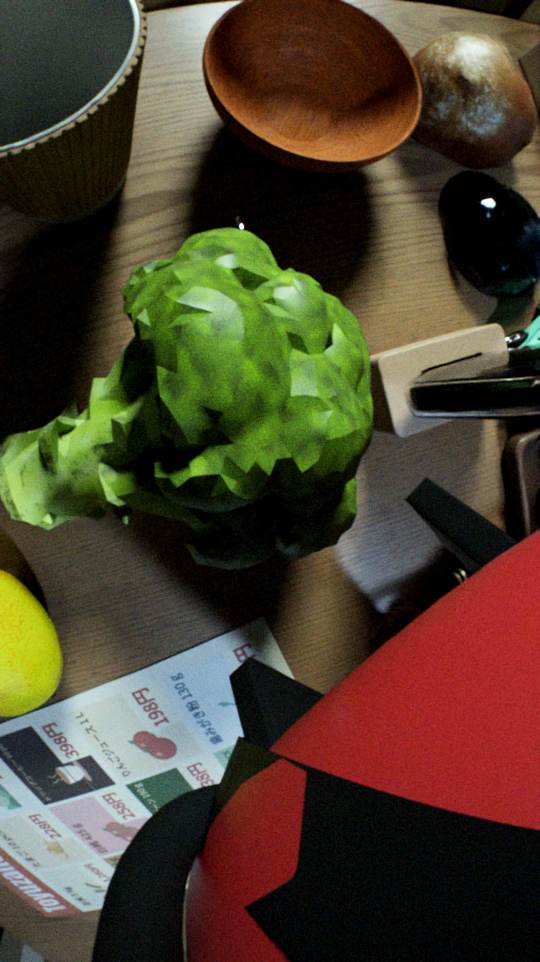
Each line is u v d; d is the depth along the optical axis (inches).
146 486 6.72
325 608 11.40
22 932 12.49
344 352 5.66
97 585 10.19
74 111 7.67
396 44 6.92
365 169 9.38
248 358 4.35
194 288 4.32
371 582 11.50
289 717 2.18
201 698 11.25
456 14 8.67
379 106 8.16
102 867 12.09
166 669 10.90
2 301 8.56
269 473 4.70
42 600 10.01
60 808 11.27
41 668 8.19
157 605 10.56
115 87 4.50
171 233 8.97
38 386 9.09
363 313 10.09
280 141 8.53
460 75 7.20
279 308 5.25
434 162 9.61
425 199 9.77
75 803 11.31
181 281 4.45
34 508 7.41
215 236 5.48
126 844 11.99
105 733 10.98
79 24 5.11
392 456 10.91
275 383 4.62
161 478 4.80
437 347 9.25
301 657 11.57
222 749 11.73
